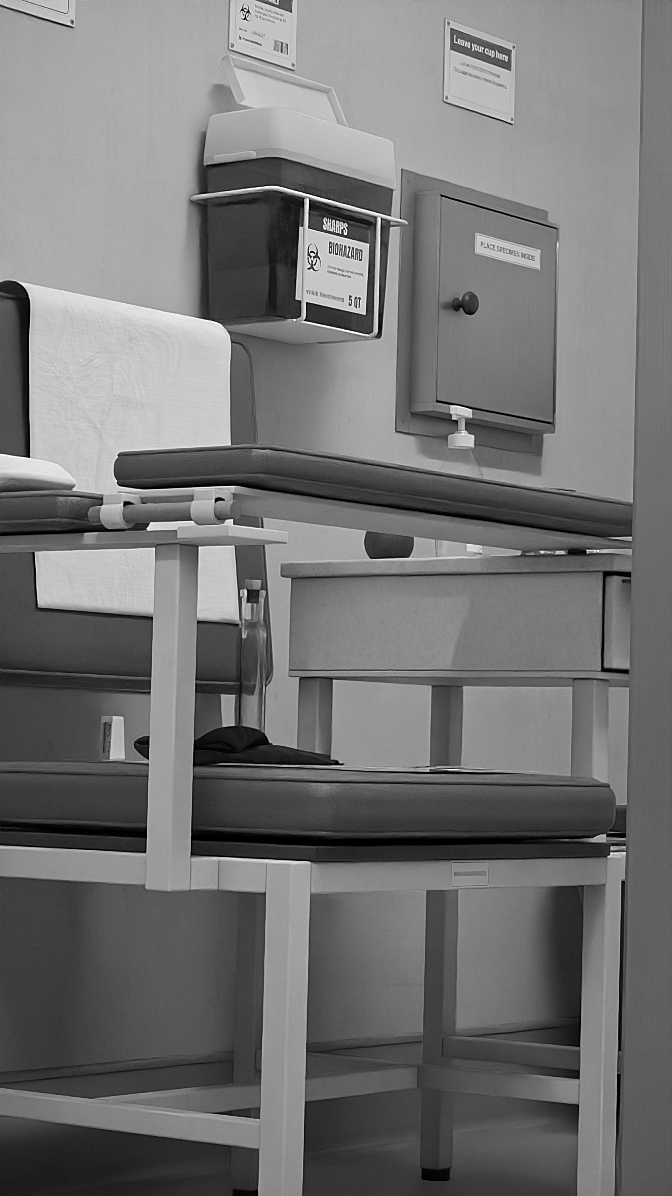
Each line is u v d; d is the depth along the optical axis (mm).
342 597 3621
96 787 3069
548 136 4549
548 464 4535
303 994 2887
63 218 3678
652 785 1064
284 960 2873
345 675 3611
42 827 3143
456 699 3879
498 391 4350
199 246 3885
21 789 3132
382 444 4198
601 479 4654
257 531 2826
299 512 3026
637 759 1068
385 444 4203
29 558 3274
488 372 4331
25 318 3327
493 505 3128
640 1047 1060
